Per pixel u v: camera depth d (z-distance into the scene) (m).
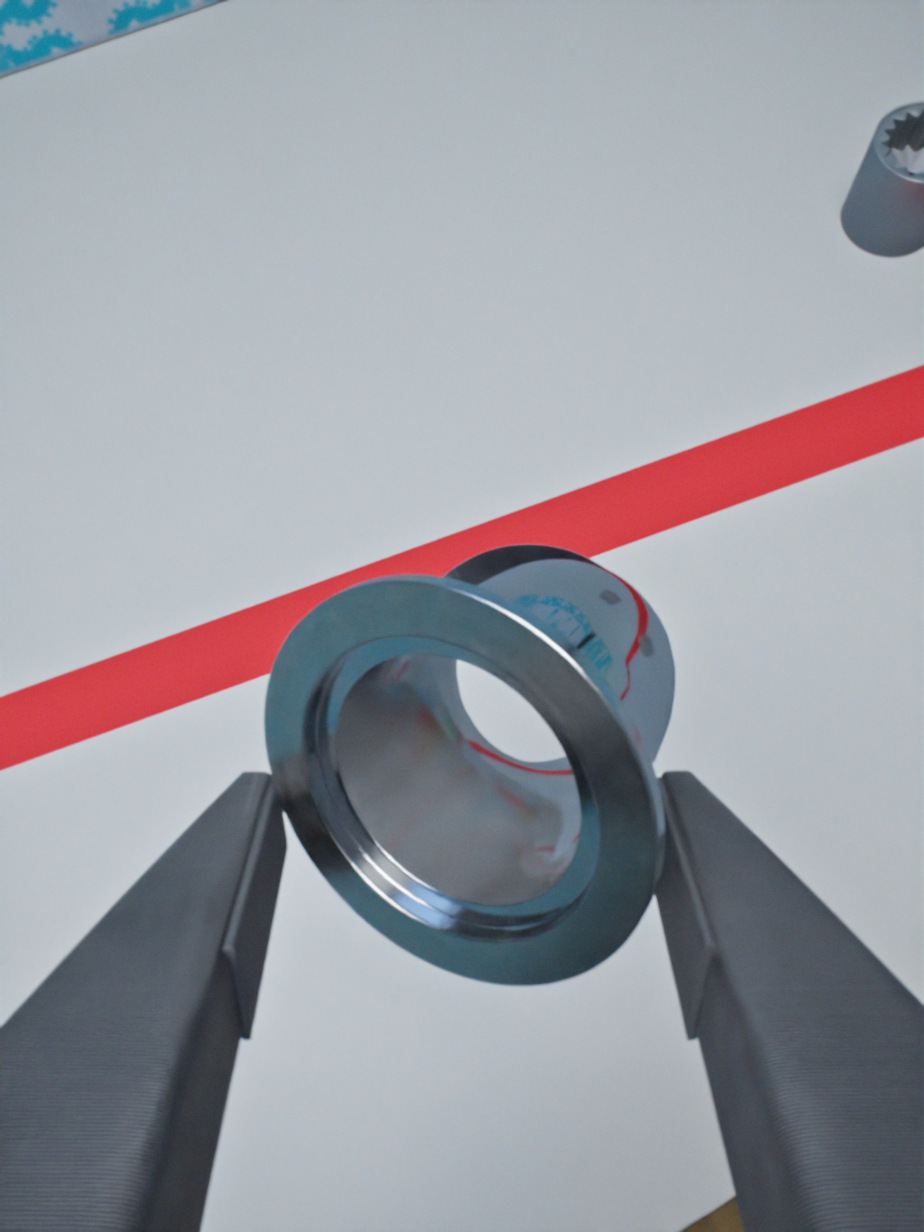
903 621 0.393
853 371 0.431
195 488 0.443
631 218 0.468
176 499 0.442
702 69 0.493
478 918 0.120
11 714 0.416
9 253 0.497
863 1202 0.079
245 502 0.439
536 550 0.191
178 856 0.116
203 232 0.490
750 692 0.390
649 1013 0.355
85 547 0.439
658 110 0.487
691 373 0.438
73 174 0.510
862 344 0.435
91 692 0.416
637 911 0.103
